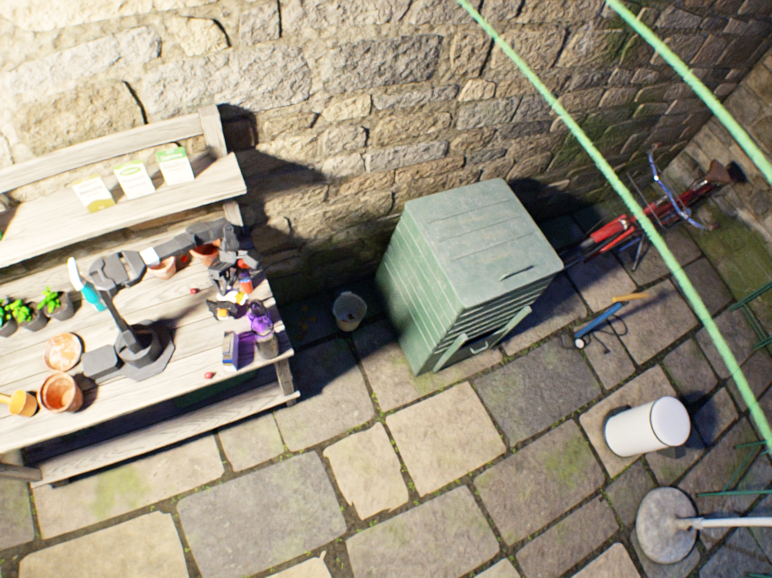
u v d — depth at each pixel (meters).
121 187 1.072
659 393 2.384
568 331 2.515
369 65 1.192
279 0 0.914
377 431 2.066
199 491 1.798
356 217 1.884
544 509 1.966
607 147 2.367
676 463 2.163
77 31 0.749
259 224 1.637
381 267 2.246
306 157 1.427
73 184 0.920
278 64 1.064
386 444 2.040
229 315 1.329
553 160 2.232
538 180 2.356
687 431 1.820
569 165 2.378
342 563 1.736
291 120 1.246
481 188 1.891
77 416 1.127
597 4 1.300
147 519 1.691
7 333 1.177
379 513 1.871
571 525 1.936
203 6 0.846
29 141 0.886
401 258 1.985
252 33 0.954
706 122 2.718
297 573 1.687
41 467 1.509
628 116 2.136
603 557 1.862
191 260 1.449
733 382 2.502
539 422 2.200
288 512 1.816
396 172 1.726
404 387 2.199
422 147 1.648
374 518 1.857
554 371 2.365
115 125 0.985
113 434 1.646
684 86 2.092
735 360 2.597
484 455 2.074
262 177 1.418
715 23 1.641
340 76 1.183
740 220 2.694
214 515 1.756
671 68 1.873
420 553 1.800
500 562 1.815
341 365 2.210
